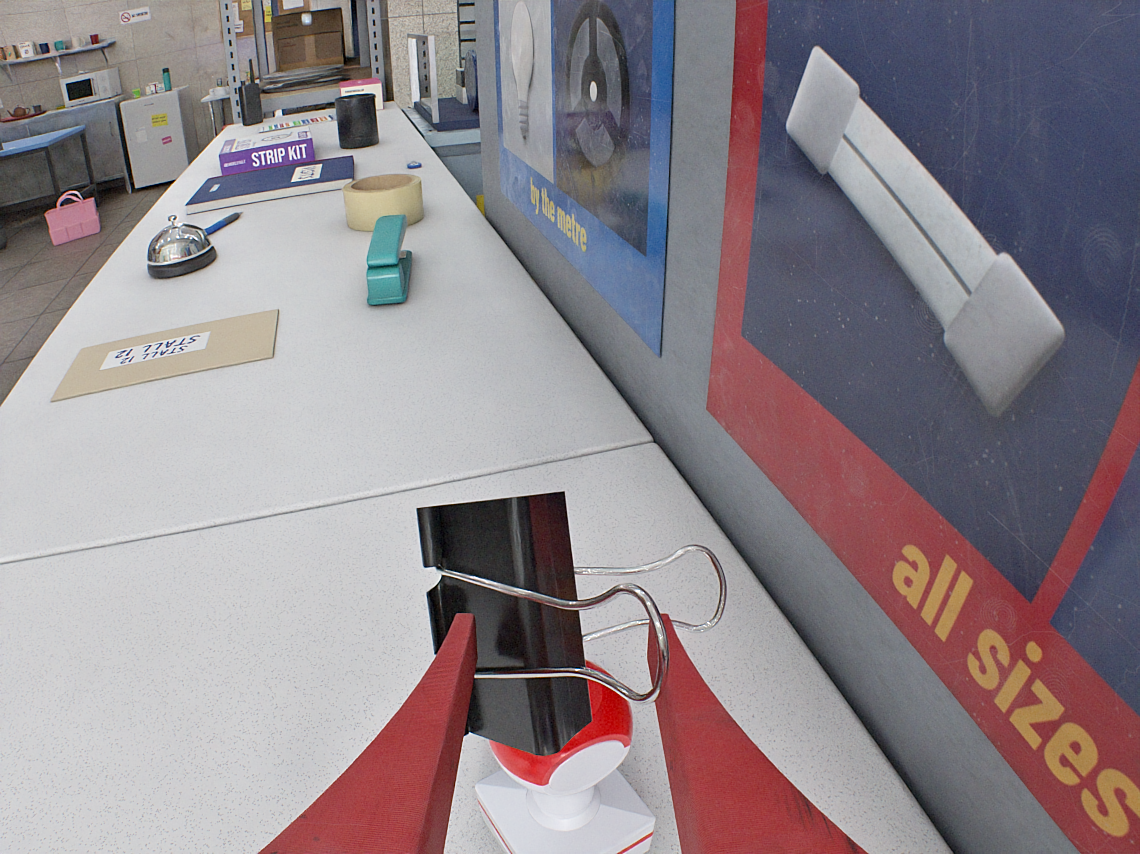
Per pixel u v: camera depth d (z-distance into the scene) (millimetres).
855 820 223
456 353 533
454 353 533
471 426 448
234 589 324
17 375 2544
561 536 147
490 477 403
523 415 459
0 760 227
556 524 146
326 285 661
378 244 612
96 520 363
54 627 291
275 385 496
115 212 4894
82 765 230
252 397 482
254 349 541
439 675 113
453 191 951
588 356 528
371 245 610
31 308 3217
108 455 419
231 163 1131
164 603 313
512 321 581
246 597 320
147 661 281
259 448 428
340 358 530
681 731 99
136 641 290
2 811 209
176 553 344
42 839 202
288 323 588
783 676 283
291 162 1176
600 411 462
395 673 286
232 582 328
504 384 493
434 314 595
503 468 413
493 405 469
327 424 451
